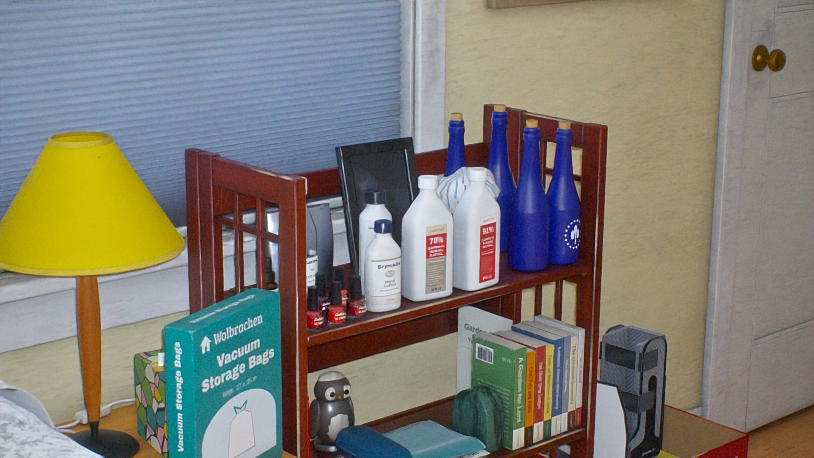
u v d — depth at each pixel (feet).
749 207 11.344
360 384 8.963
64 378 7.561
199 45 7.788
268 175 6.945
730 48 10.658
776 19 11.098
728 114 10.783
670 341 10.995
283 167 8.307
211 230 7.393
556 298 8.643
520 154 8.672
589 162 8.246
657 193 10.537
